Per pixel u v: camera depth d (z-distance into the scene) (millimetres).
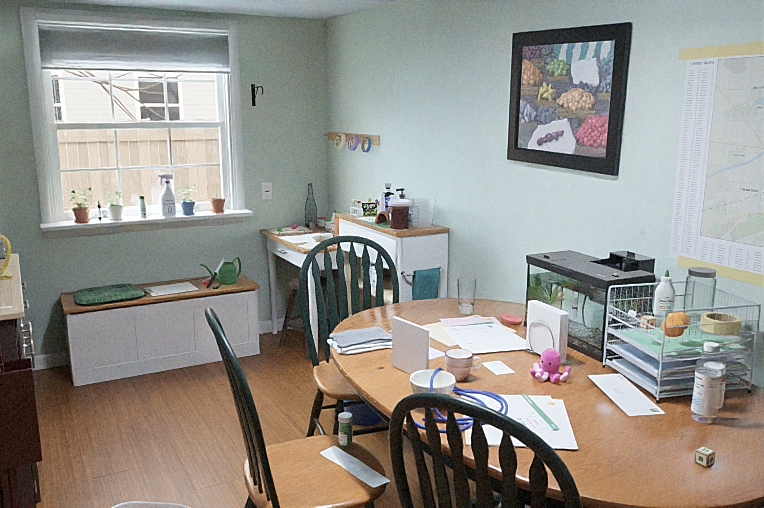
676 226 2290
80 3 3846
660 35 2271
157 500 2730
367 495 1959
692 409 1768
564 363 2158
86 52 3857
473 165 3259
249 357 4291
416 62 3612
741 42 2027
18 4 3704
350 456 2181
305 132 4638
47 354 4105
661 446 1630
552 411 1803
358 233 3704
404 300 3428
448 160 3440
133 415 3482
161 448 3146
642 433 1695
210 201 4330
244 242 4575
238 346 4271
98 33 3864
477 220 3275
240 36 4308
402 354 2080
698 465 1544
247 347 4302
